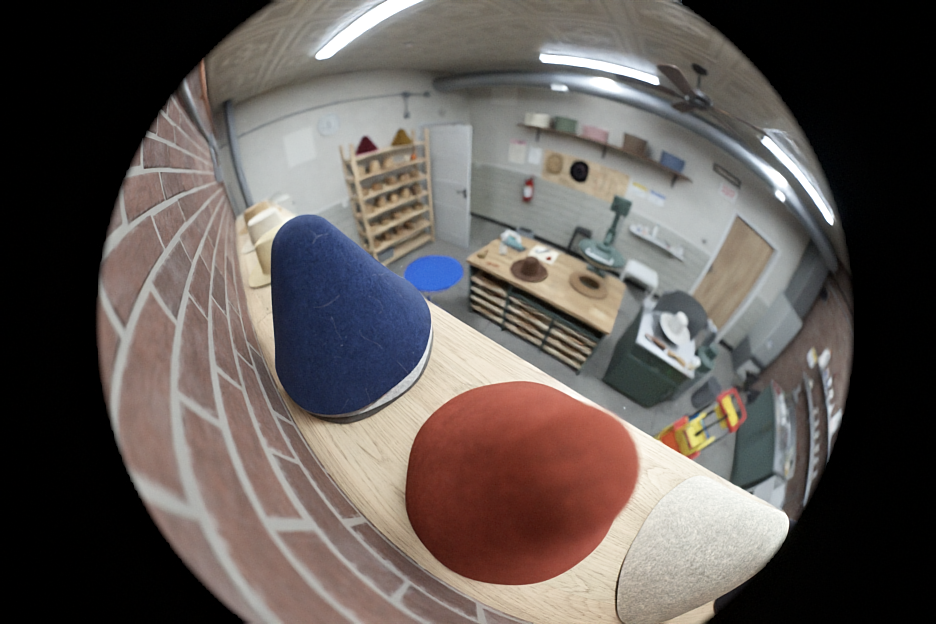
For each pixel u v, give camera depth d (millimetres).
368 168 2613
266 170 1516
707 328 1621
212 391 124
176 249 121
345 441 311
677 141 1672
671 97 1082
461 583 180
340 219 2721
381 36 738
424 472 246
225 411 131
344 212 2714
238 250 760
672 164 1757
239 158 1032
